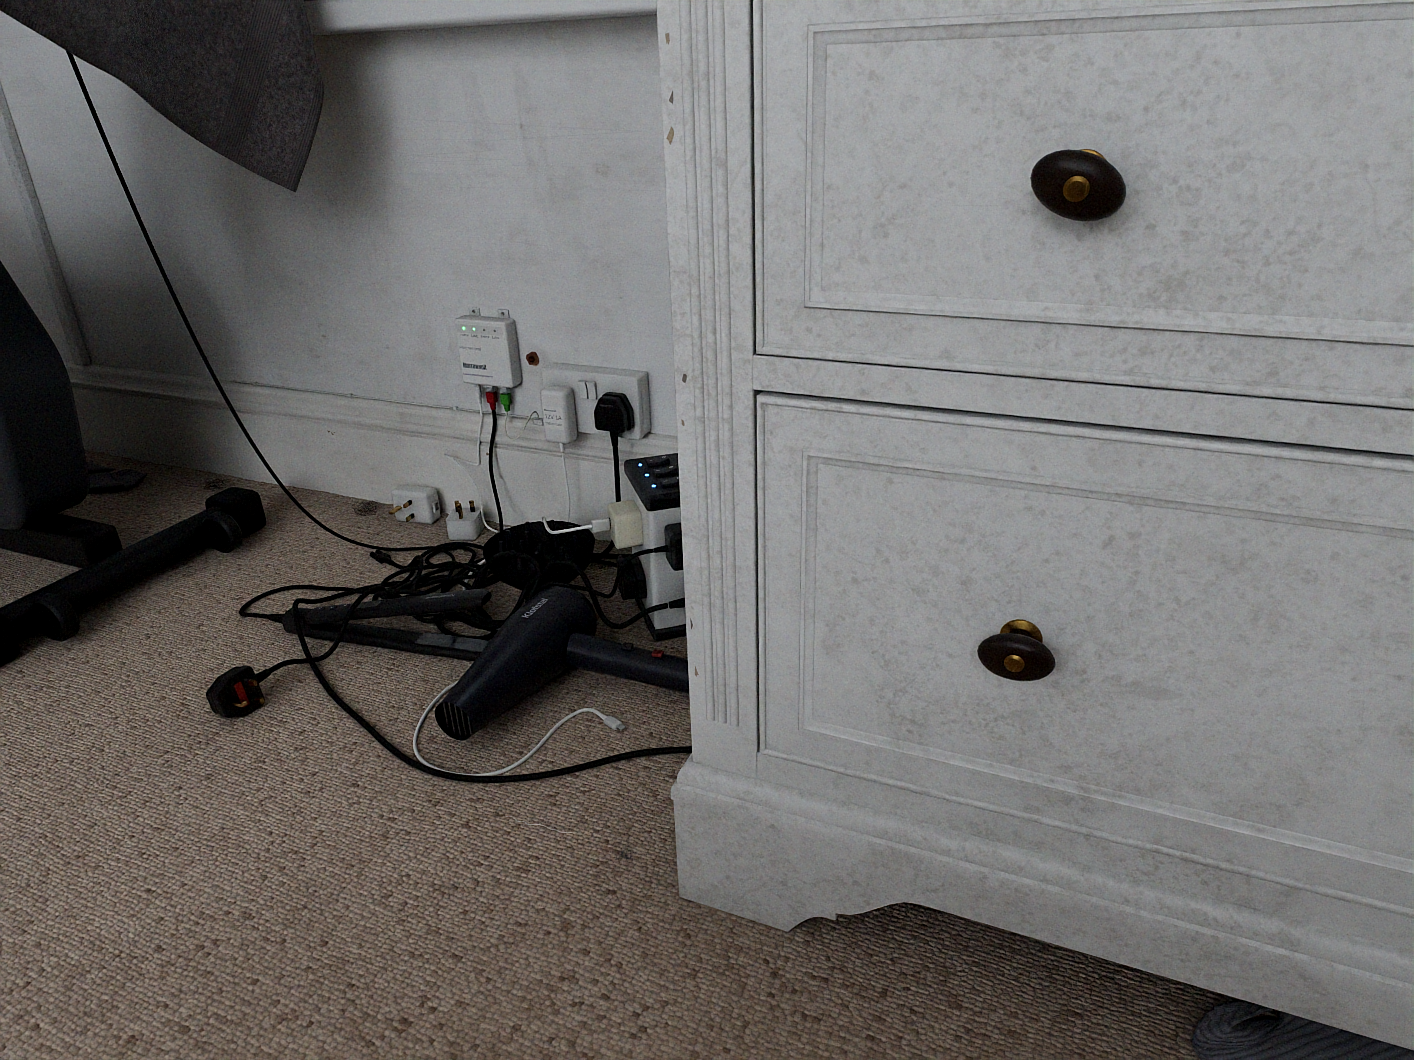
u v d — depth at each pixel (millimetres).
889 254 515
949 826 660
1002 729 610
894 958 727
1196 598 525
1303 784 544
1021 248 487
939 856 661
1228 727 548
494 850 842
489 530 1431
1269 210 437
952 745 630
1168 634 540
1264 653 522
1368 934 567
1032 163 469
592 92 1129
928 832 662
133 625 1215
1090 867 626
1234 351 467
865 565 600
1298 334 450
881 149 494
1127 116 445
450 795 909
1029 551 553
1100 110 448
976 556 567
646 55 1085
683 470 626
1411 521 466
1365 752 522
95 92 1445
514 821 874
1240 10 409
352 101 1268
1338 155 419
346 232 1363
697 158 535
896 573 594
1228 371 472
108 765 966
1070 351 498
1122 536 527
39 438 1224
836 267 529
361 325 1423
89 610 1254
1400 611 486
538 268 1259
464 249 1294
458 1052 670
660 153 1127
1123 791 593
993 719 609
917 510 570
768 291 551
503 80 1169
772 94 505
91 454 1779
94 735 1012
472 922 772
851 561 603
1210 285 459
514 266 1273
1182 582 524
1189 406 486
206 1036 688
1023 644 548
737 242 546
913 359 532
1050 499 535
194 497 1584
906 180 496
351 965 738
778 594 636
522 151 1198
